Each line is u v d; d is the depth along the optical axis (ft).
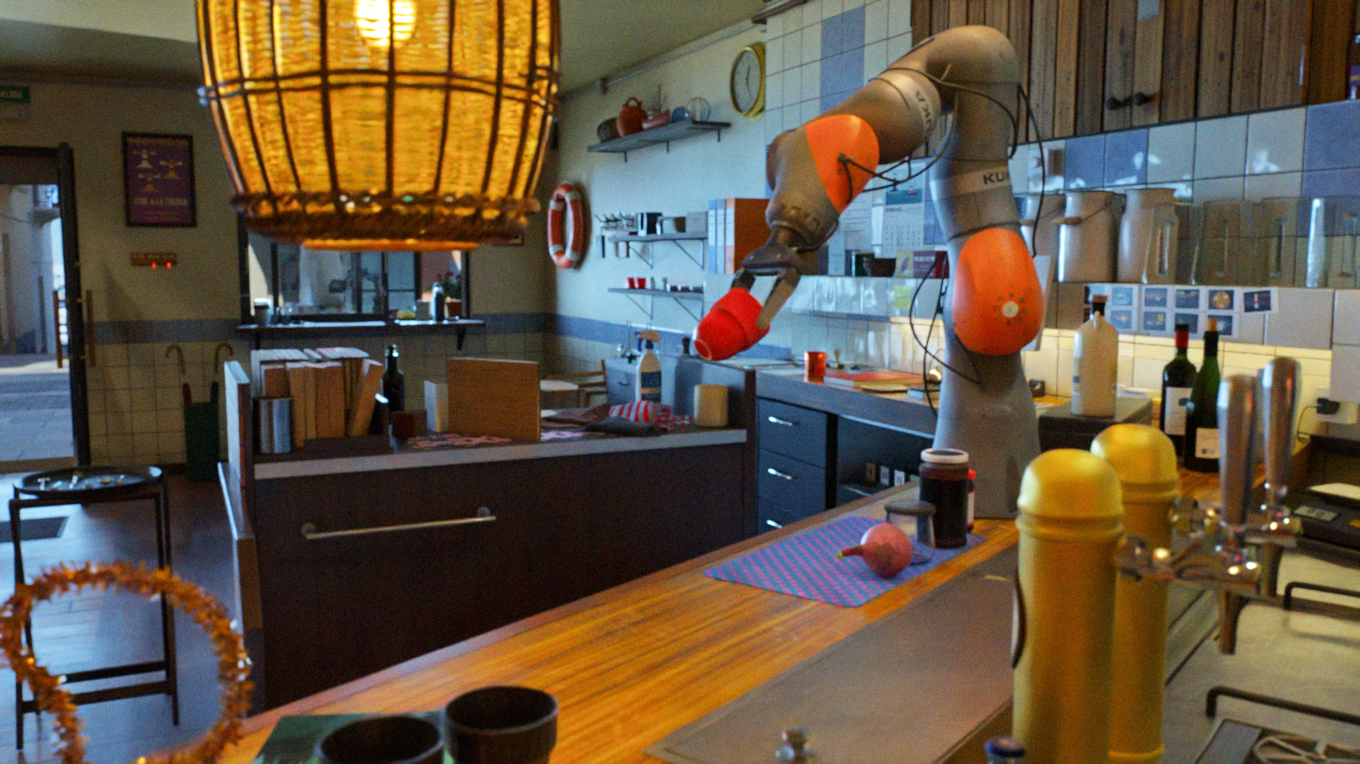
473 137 2.790
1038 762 3.145
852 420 12.860
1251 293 7.685
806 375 13.611
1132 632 3.582
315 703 3.558
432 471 8.860
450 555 8.993
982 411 6.177
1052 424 7.849
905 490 6.883
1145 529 3.541
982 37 5.914
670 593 4.737
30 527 19.161
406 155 2.716
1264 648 5.321
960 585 4.836
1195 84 9.132
